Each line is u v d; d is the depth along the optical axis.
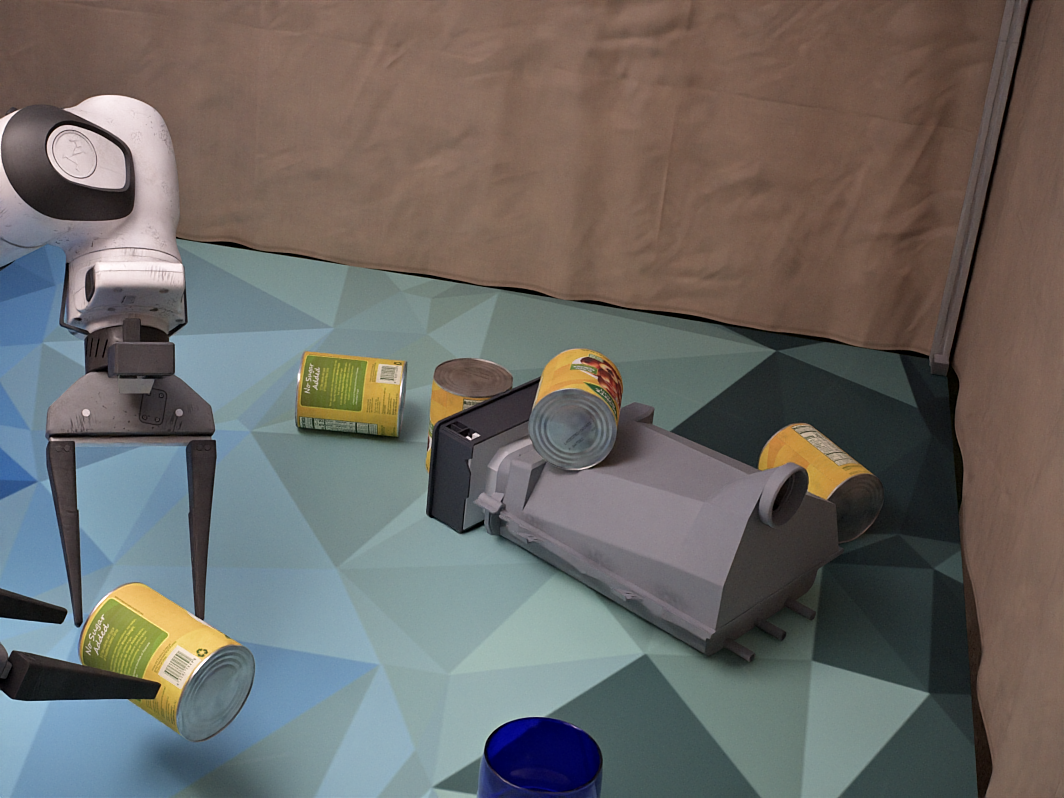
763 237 2.028
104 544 1.575
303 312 2.008
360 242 2.110
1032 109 1.709
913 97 1.919
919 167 1.958
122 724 1.366
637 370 1.961
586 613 1.555
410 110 2.030
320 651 1.472
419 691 1.438
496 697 1.441
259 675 1.436
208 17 2.016
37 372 1.832
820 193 1.997
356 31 1.991
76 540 1.266
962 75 1.908
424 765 1.360
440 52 1.994
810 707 1.467
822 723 1.449
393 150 2.055
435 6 1.970
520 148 2.033
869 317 2.046
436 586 1.569
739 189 2.008
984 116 1.893
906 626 1.581
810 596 1.609
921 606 1.611
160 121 1.366
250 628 1.489
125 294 1.267
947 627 1.585
